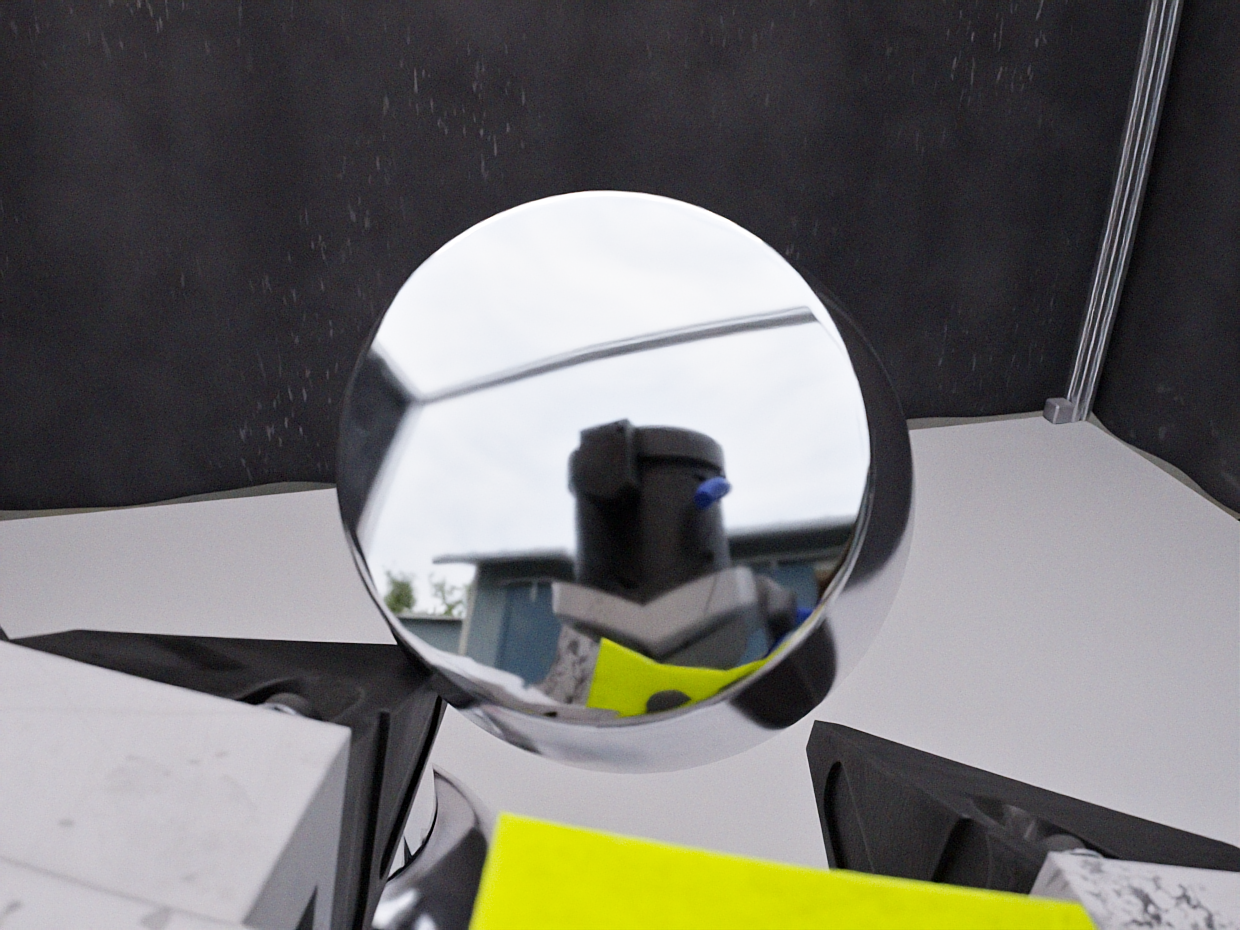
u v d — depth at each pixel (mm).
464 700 95
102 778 50
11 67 491
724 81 603
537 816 398
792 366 64
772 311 64
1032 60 650
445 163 589
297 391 634
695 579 63
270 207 574
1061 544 603
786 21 589
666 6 580
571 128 593
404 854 152
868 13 606
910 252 706
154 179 547
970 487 674
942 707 462
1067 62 654
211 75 530
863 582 91
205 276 583
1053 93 663
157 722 57
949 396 777
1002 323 749
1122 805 399
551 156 596
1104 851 72
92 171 530
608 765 97
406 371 66
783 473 63
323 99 544
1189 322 671
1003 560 586
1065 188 704
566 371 65
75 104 510
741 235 65
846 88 624
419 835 156
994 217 706
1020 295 740
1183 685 473
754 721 92
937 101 654
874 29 614
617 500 64
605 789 413
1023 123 672
